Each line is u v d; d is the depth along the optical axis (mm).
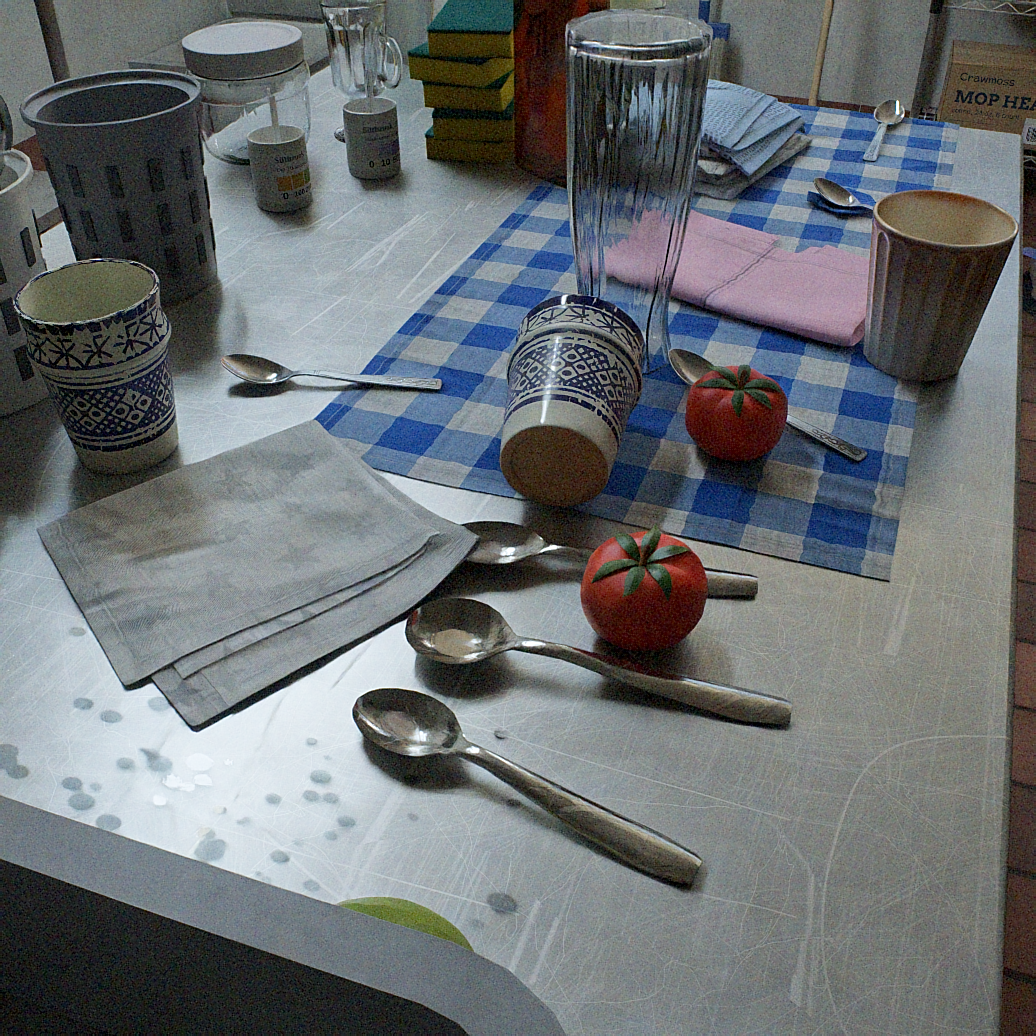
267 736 461
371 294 779
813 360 699
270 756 453
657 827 424
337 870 410
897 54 3287
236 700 472
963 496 588
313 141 1030
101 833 270
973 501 584
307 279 799
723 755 451
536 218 879
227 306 767
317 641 501
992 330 732
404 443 630
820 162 975
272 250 839
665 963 379
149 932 258
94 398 571
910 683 481
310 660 491
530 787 427
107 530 562
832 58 3361
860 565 543
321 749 456
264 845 419
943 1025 359
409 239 852
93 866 262
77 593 527
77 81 754
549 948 384
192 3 3817
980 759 448
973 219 667
